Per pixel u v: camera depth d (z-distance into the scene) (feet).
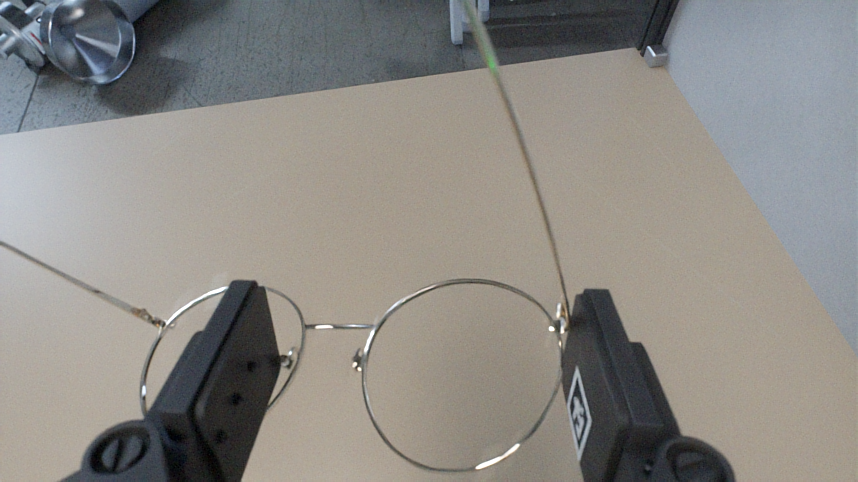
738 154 1.673
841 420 1.270
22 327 1.436
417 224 1.608
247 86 5.431
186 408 0.302
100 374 1.359
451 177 1.710
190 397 0.309
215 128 1.849
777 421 1.271
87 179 1.727
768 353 1.366
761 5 1.480
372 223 1.613
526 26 5.927
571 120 1.847
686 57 1.855
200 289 1.494
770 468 1.213
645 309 1.440
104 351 1.394
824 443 1.242
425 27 5.943
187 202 1.668
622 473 0.314
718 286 1.476
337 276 1.511
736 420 1.274
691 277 1.493
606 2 6.161
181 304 1.468
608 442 0.322
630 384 0.321
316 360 1.372
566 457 1.233
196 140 1.818
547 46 5.725
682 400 1.302
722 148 1.745
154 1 6.060
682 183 1.683
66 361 1.380
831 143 1.328
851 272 1.333
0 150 1.804
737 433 1.257
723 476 0.284
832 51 1.283
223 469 0.340
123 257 1.557
